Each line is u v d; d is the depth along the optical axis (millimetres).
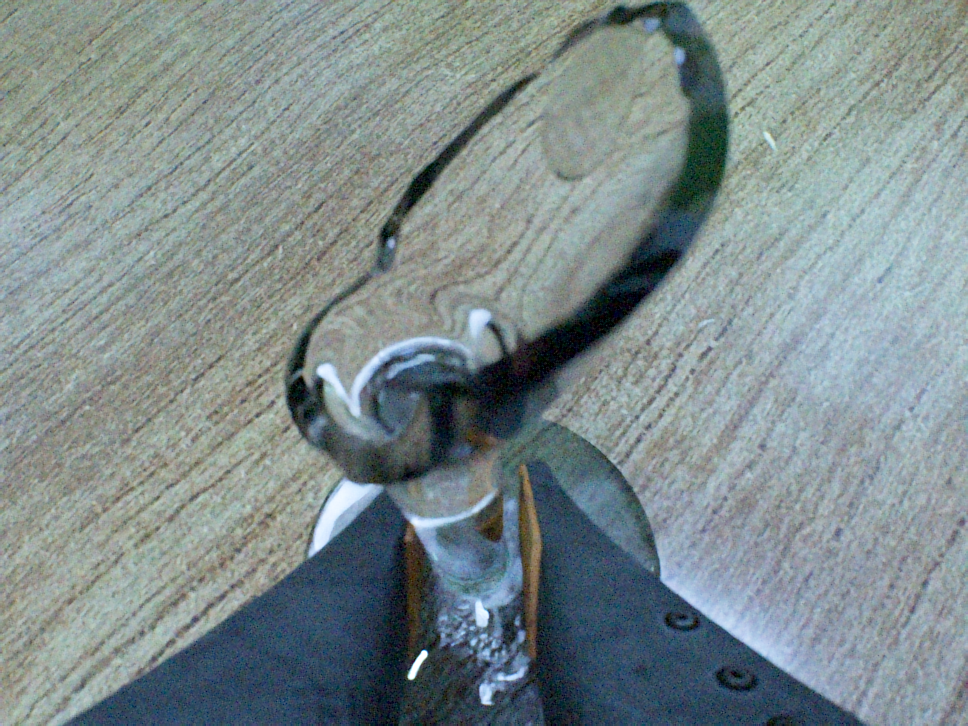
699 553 143
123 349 174
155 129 206
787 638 135
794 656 133
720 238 176
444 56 210
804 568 140
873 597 137
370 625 76
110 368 172
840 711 61
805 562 141
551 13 216
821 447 151
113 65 220
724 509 147
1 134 211
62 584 149
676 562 143
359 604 79
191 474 158
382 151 195
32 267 187
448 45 212
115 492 157
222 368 169
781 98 194
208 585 147
